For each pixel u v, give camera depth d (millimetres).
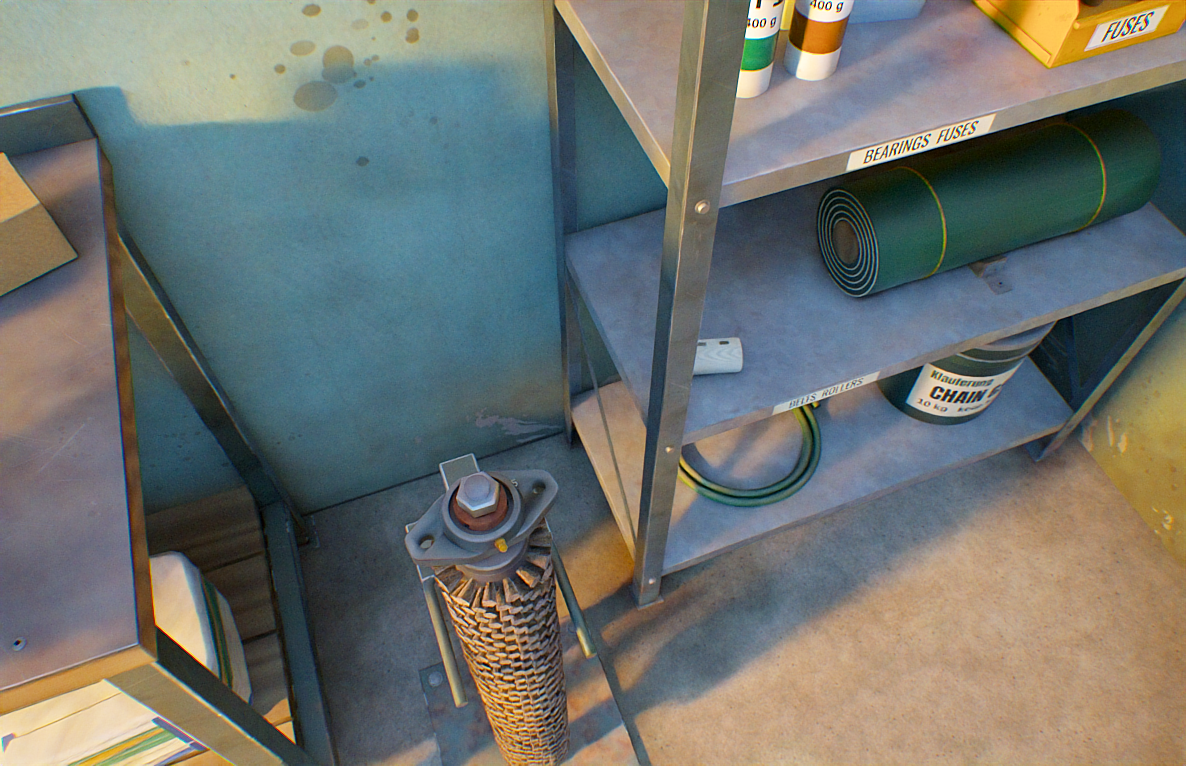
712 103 696
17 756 1077
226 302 1203
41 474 703
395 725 1459
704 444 1619
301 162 1073
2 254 782
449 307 1375
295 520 1565
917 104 845
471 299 1379
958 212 1162
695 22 648
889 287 1210
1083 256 1304
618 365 1204
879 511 1686
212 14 899
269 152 1047
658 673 1509
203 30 908
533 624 801
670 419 1073
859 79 867
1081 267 1291
